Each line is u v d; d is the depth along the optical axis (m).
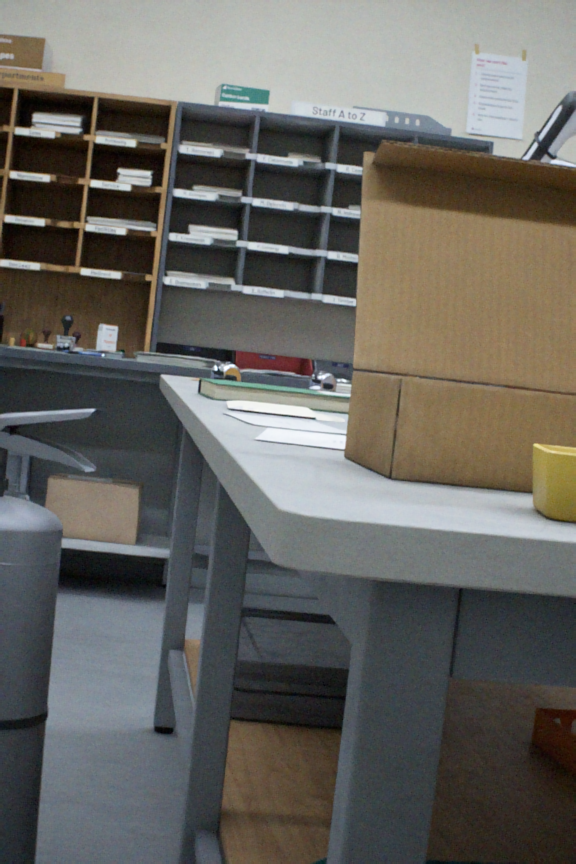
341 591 1.023
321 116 5.339
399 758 0.887
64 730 3.454
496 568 0.825
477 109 5.746
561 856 2.193
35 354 5.011
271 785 2.422
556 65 5.774
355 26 5.689
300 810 2.302
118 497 5.305
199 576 5.727
